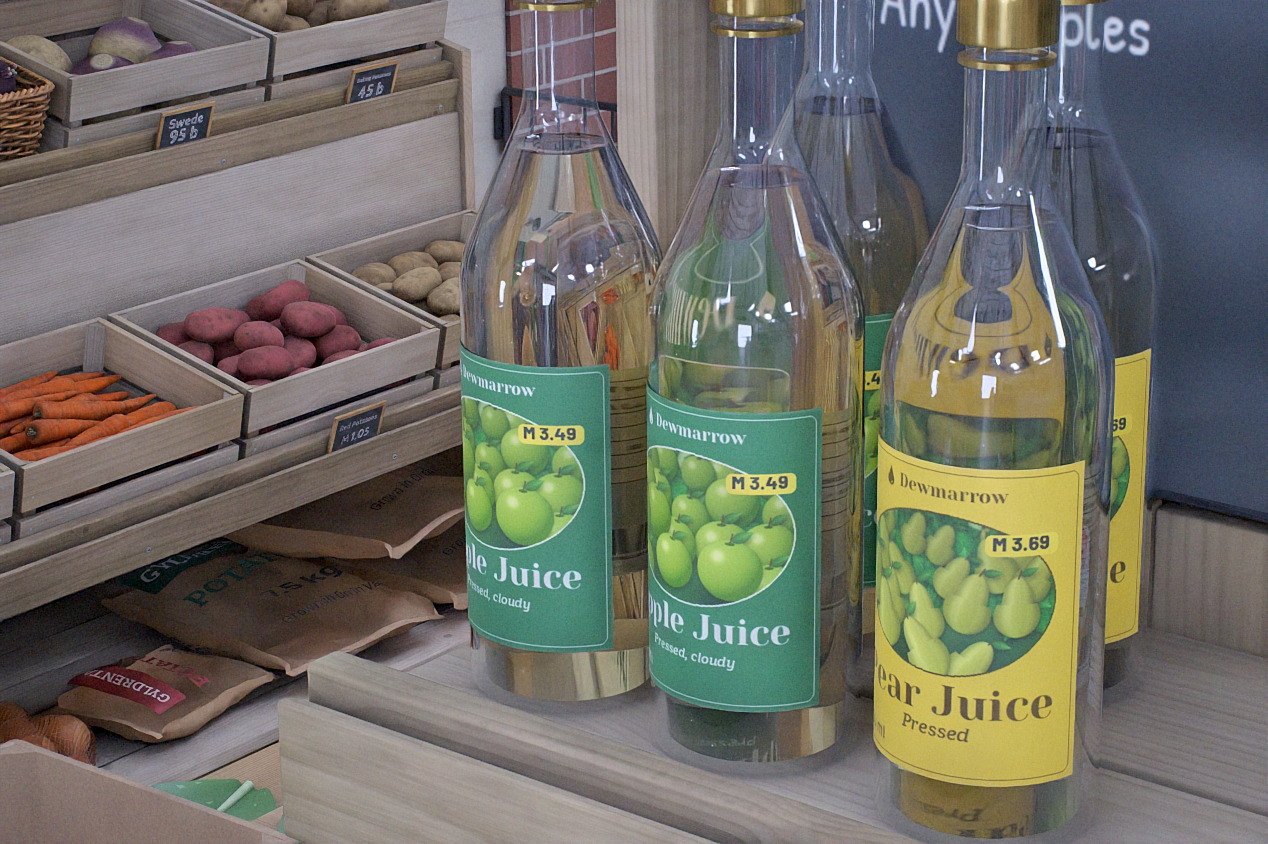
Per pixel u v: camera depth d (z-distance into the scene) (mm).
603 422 1039
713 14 1198
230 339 4097
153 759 4010
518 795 993
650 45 1172
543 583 1056
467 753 1028
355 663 1070
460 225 4632
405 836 1036
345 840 1059
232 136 4235
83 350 4049
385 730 1036
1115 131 1105
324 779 1057
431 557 4732
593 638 1063
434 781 1019
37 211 3981
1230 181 1079
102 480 3743
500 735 1014
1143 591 1155
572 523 1048
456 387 4262
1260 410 1096
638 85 1181
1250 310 1087
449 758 1013
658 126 1183
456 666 1122
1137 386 1041
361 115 4449
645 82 1179
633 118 1188
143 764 3995
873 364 1095
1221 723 1062
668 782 969
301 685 4252
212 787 2174
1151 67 1088
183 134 4161
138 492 3809
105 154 4065
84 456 3698
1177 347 1112
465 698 1038
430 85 4558
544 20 5280
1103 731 1056
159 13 4398
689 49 1190
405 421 4184
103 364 4063
